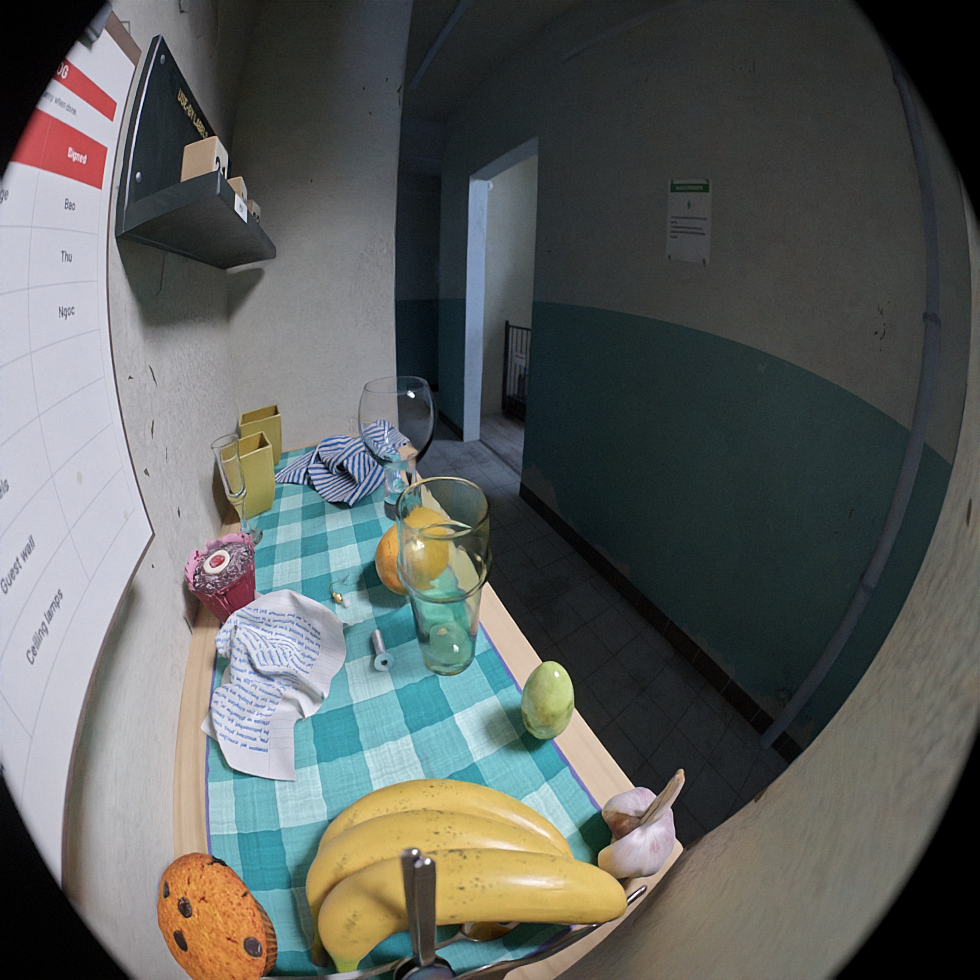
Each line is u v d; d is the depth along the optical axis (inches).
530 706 7.48
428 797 5.58
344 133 17.36
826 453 22.89
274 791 5.61
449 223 106.31
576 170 50.74
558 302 64.98
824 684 21.27
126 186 3.26
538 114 54.34
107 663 3.32
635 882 4.25
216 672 7.98
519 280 135.31
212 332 15.02
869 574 15.93
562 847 4.92
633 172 39.96
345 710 8.32
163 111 3.46
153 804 2.85
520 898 2.91
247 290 18.50
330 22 11.38
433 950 2.37
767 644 31.57
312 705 8.13
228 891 2.07
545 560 69.98
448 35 46.48
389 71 16.29
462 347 112.06
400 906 2.71
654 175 36.73
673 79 25.72
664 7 18.11
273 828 4.74
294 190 17.46
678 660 46.46
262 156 14.80
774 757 26.17
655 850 4.08
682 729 35.85
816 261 18.81
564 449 71.77
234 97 10.31
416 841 4.09
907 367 9.71
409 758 7.41
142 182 4.06
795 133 13.82
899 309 9.10
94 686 2.50
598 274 53.44
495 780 7.06
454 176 96.58
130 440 6.26
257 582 12.06
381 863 3.40
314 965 2.05
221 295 16.32
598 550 65.98
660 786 29.58
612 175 43.91
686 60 21.90
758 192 22.92
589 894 3.01
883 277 10.18
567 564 68.95
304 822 5.21
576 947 3.16
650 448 50.52
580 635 53.11
